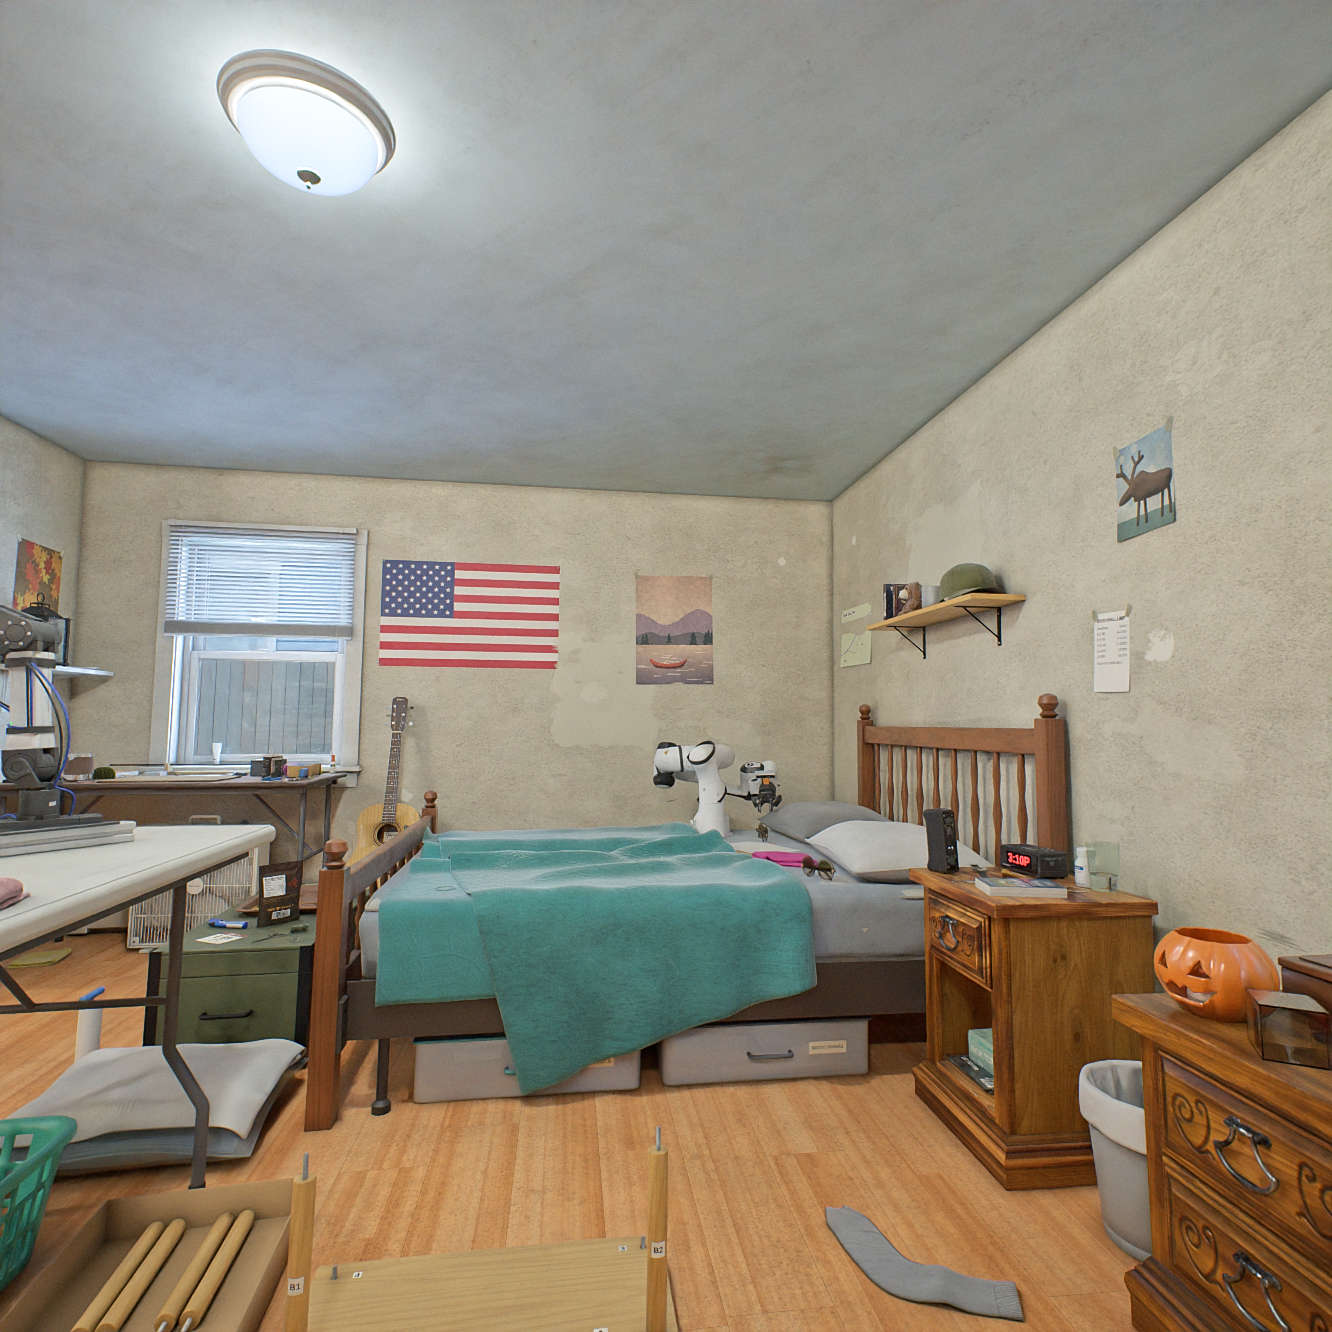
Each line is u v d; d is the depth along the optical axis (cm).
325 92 157.8
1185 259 197.0
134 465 399.4
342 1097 215.0
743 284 229.8
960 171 183.3
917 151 177.0
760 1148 190.3
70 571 385.5
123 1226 158.3
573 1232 159.1
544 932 213.1
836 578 441.2
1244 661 176.9
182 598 393.7
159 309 249.4
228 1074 193.4
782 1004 222.5
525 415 328.6
